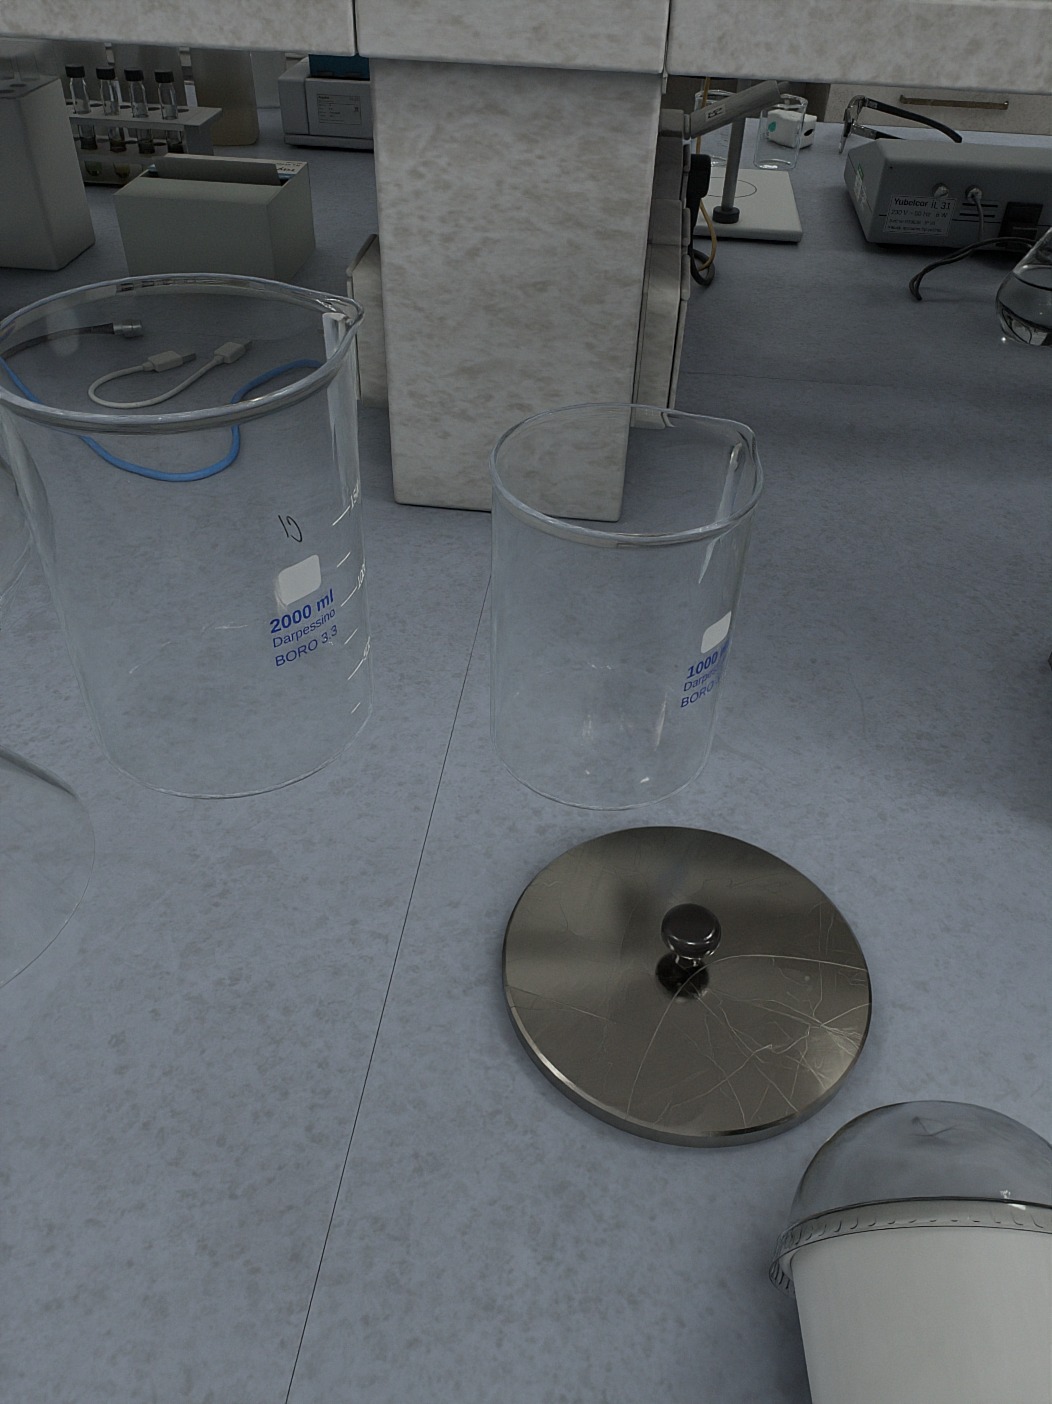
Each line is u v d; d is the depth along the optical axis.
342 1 0.486
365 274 0.605
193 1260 0.335
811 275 1.005
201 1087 0.379
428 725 0.524
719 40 0.480
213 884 0.447
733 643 0.579
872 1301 0.264
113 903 0.438
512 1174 0.359
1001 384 0.836
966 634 0.591
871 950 0.431
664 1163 0.363
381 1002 0.407
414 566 0.626
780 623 0.594
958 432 0.773
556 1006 0.396
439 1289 0.331
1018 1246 0.259
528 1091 0.381
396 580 0.615
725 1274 0.337
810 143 1.343
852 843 0.474
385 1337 0.321
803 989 0.404
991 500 0.702
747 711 0.538
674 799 0.491
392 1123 0.371
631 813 0.483
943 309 0.950
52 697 0.531
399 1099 0.377
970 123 3.140
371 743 0.513
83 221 0.990
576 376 0.608
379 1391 0.310
